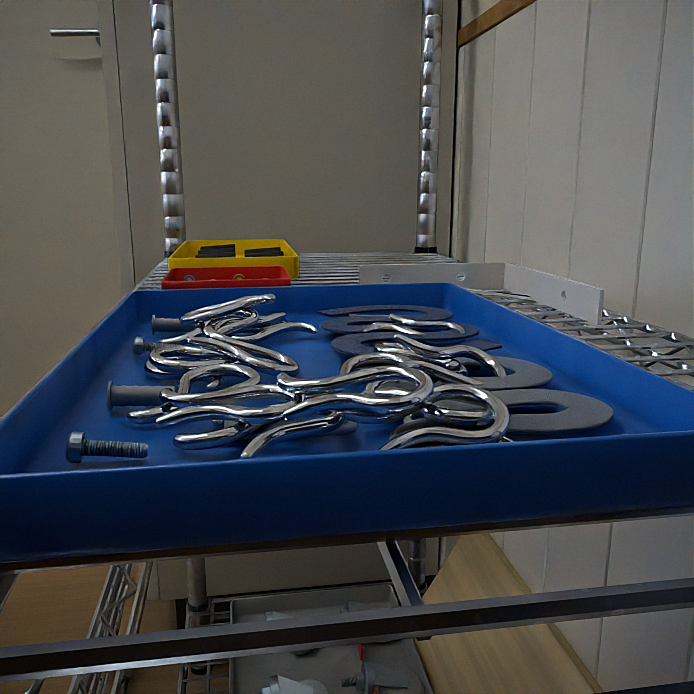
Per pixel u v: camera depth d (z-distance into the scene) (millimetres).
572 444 162
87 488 145
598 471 165
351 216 886
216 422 221
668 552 468
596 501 167
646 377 220
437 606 134
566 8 580
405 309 405
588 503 166
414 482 157
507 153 719
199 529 152
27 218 1587
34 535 146
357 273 646
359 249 899
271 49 822
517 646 654
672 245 451
